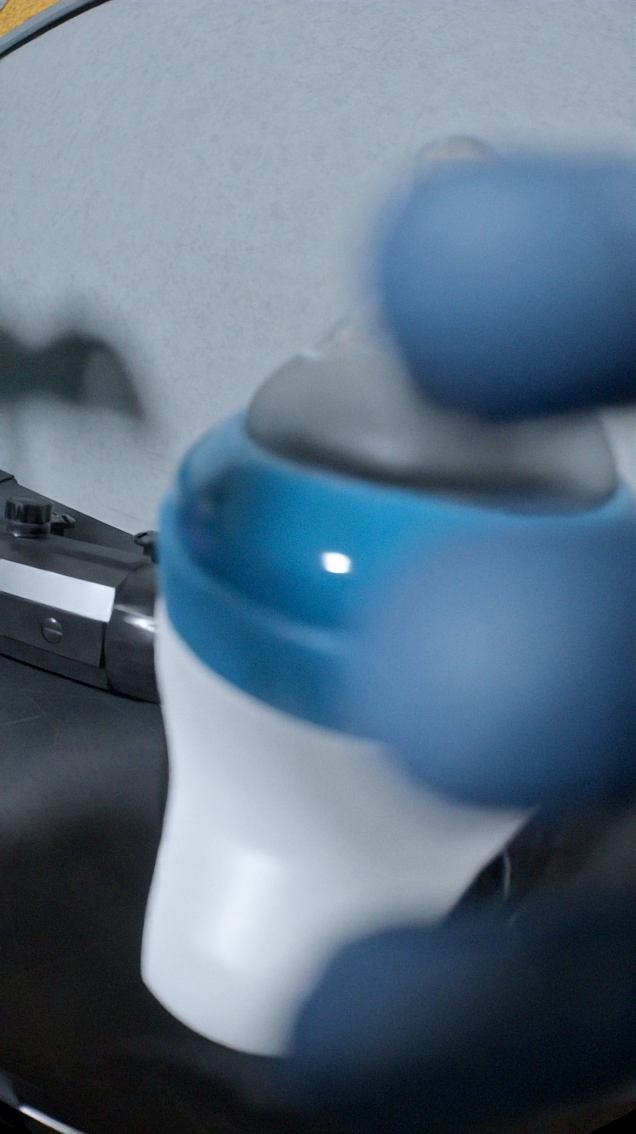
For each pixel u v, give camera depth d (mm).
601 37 148
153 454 362
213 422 330
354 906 67
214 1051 86
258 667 65
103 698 189
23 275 386
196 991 63
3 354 423
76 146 323
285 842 71
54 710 180
